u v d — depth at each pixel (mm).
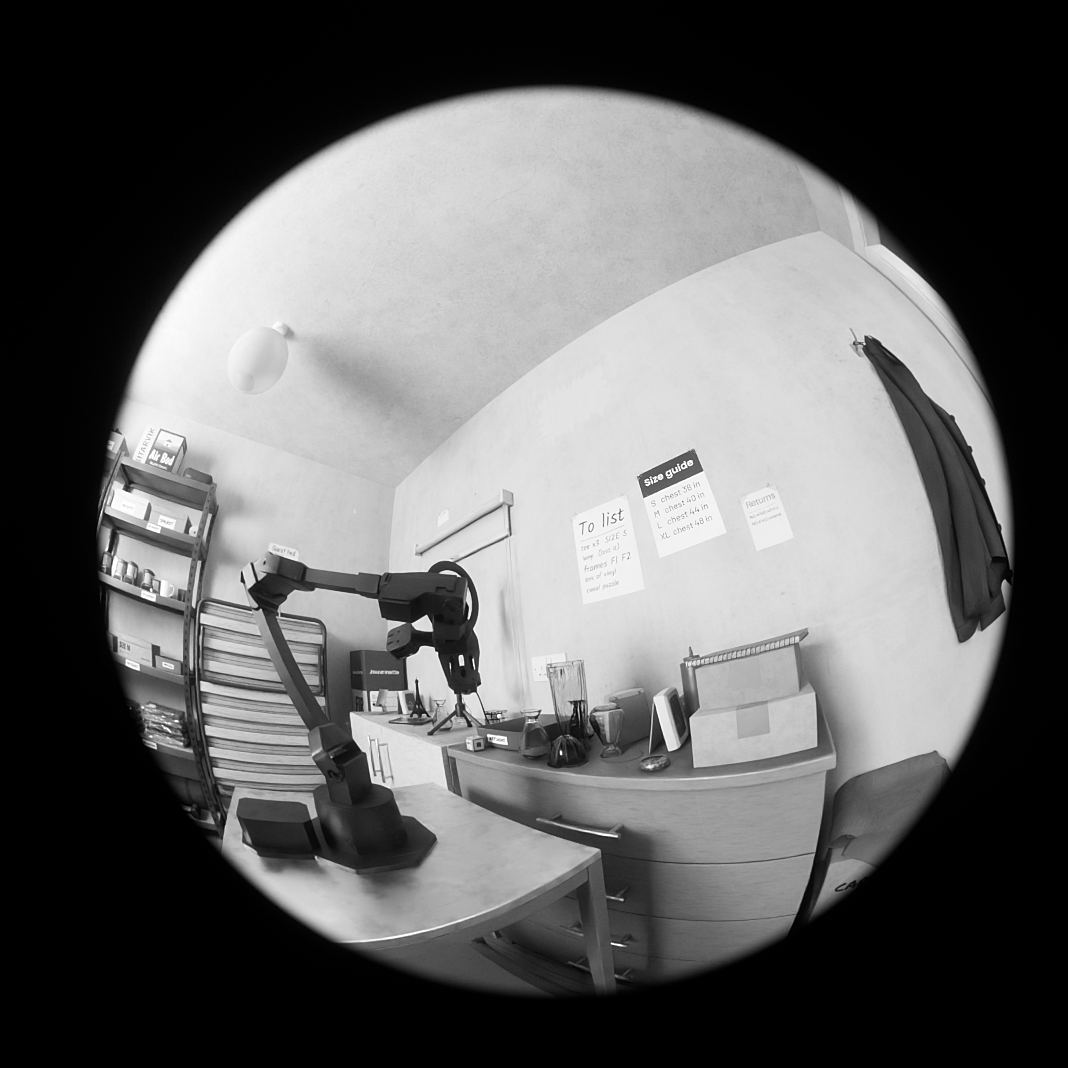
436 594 406
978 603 192
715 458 828
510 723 821
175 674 565
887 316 431
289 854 144
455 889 190
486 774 591
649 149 427
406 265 825
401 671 1604
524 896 189
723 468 808
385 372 1307
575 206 698
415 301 996
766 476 725
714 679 427
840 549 567
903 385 371
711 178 499
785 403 705
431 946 95
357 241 645
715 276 898
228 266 388
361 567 1883
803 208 468
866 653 469
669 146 396
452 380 1459
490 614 1275
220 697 732
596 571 1006
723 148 335
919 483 419
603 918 220
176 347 502
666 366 987
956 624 271
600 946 183
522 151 453
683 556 839
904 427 413
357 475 2026
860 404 547
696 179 522
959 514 260
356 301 900
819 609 578
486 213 692
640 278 1015
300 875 119
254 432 1331
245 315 670
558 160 501
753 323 785
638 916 282
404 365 1300
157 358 434
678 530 863
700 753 379
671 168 496
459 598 412
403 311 1025
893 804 200
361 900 124
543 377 1403
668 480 911
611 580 966
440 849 280
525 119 312
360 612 1783
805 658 573
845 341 565
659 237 815
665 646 814
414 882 189
